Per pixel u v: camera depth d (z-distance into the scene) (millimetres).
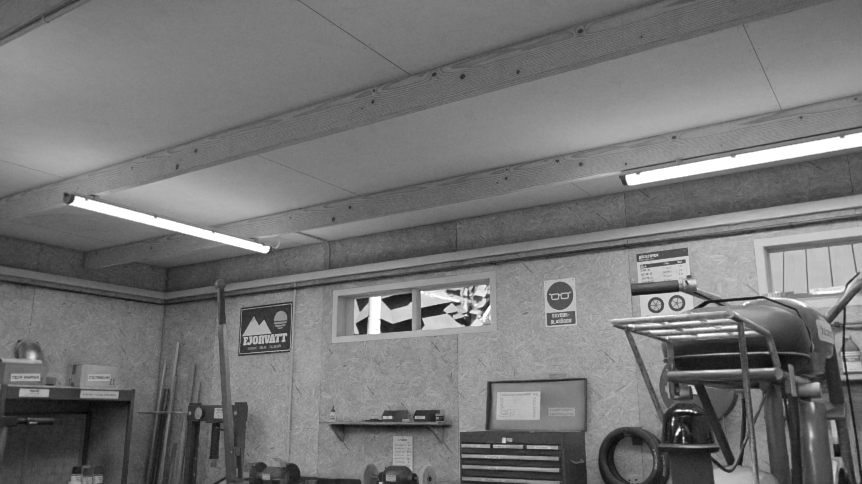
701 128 3484
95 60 2833
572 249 4611
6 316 5500
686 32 2356
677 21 2380
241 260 6251
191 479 5672
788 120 3277
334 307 5577
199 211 4907
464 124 3459
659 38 2402
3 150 3782
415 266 5232
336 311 5559
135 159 3887
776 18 2544
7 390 4762
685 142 3512
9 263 5570
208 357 6235
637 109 3295
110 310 6227
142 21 2555
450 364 4928
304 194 4539
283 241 5748
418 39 2681
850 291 1679
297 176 4200
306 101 3204
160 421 6287
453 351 4935
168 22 2562
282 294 5908
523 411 4539
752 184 4097
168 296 6624
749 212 4038
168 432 6273
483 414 4720
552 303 4610
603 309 4423
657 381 4166
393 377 5159
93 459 5632
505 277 4831
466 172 4137
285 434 5597
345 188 4422
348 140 3656
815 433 1113
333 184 4343
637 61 2850
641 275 4335
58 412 5719
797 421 1197
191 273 6575
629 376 4258
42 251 5798
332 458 5309
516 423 4539
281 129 3311
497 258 4893
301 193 4518
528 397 4552
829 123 3182
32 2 2271
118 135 3585
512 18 2541
